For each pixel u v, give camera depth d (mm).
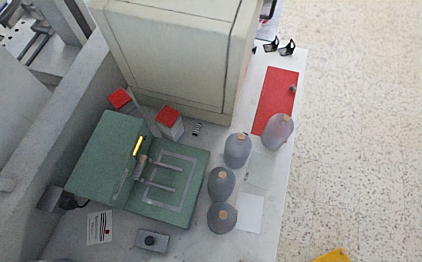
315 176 1743
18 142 768
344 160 1790
